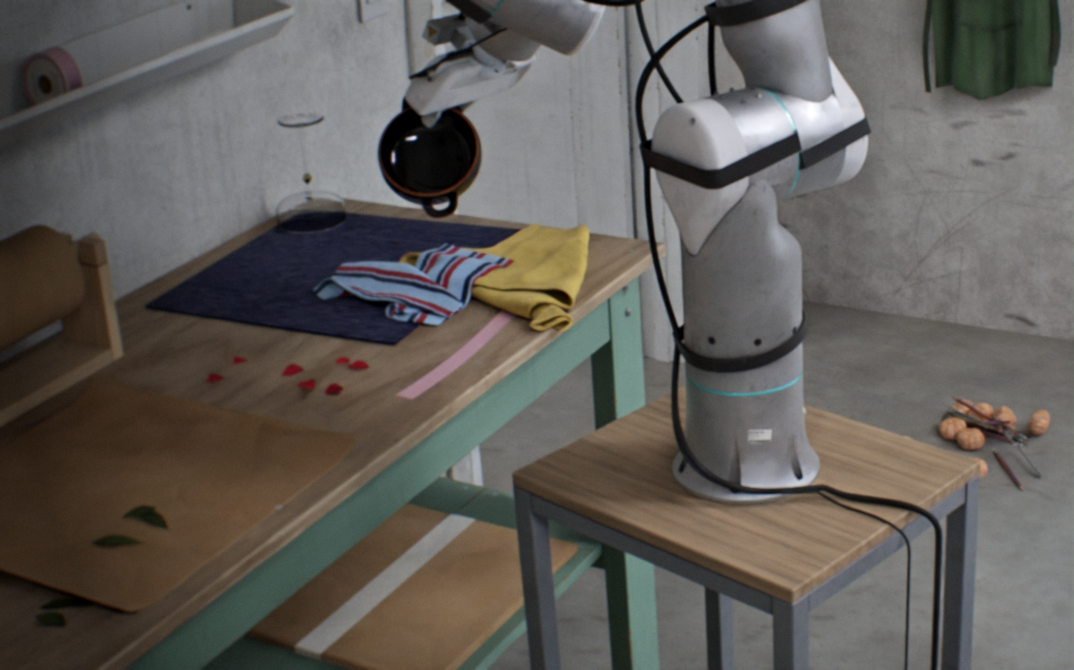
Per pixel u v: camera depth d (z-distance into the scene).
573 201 4.159
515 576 2.468
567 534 2.603
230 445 1.908
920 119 4.288
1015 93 4.165
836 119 1.761
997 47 4.104
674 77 3.980
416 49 2.906
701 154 1.686
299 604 2.393
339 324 2.217
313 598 2.409
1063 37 4.068
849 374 4.170
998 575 3.306
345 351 2.148
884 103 4.312
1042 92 4.137
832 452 1.928
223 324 2.231
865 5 4.240
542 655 1.964
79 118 2.207
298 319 2.234
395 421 1.964
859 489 1.847
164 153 2.375
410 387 2.048
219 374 2.086
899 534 1.800
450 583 2.450
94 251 2.069
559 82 4.058
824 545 1.740
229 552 1.689
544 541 1.921
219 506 1.776
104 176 2.267
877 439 1.955
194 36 2.392
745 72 1.777
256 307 2.273
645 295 4.220
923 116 4.282
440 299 2.253
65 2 2.150
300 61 2.637
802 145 1.735
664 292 1.825
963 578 1.934
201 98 2.433
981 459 3.752
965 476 1.880
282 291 2.326
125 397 2.010
